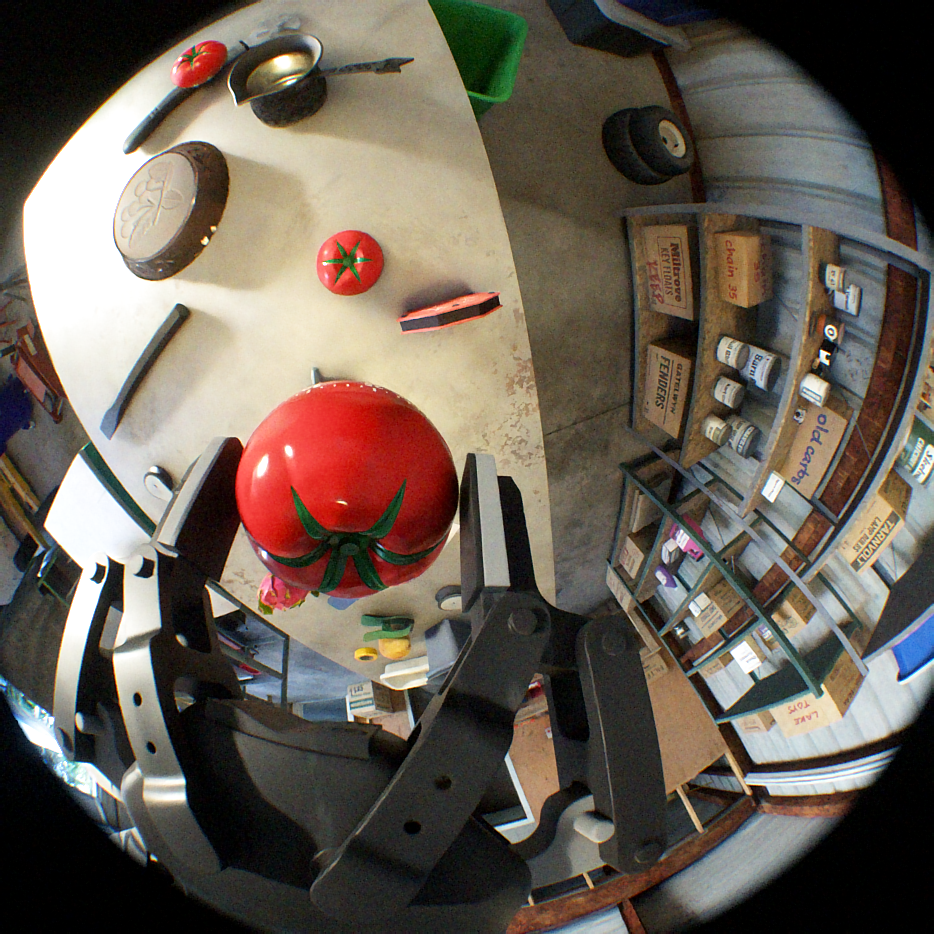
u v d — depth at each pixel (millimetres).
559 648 50
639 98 573
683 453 1221
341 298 278
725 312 819
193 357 249
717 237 618
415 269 283
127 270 152
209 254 197
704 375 963
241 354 272
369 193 222
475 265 297
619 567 2577
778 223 521
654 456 1939
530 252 1013
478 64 386
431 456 72
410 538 68
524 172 811
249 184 171
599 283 1149
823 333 434
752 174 542
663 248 869
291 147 163
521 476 492
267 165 166
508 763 2136
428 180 229
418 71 137
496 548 60
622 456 1824
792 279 694
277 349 284
